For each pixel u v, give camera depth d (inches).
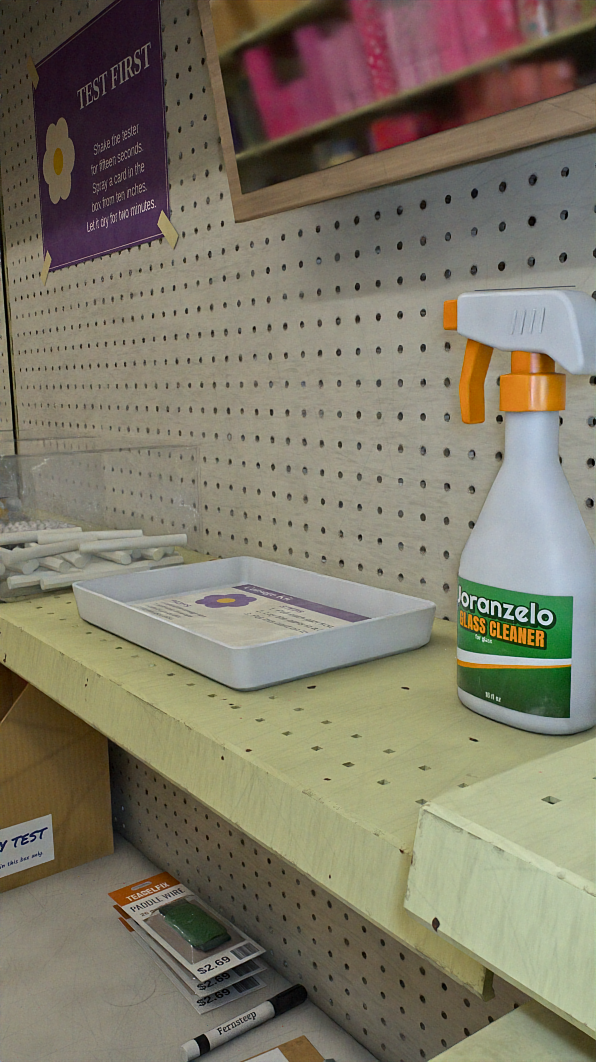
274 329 33.37
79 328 47.09
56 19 45.20
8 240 53.75
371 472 29.92
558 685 18.35
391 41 22.87
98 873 45.87
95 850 47.12
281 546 34.57
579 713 18.54
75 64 43.97
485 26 20.60
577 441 23.34
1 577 33.85
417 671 23.00
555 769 12.41
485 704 19.57
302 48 25.45
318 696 21.33
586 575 18.18
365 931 33.13
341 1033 34.34
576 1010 9.47
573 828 10.79
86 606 27.67
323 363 31.30
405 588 29.22
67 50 44.50
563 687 18.34
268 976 37.70
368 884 14.91
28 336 52.90
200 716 20.21
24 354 53.73
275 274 32.95
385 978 32.36
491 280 25.01
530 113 20.35
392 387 28.66
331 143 25.60
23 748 44.10
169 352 39.81
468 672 19.92
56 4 45.01
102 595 26.60
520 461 18.71
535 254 23.74
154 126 38.61
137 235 40.88
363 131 24.50
